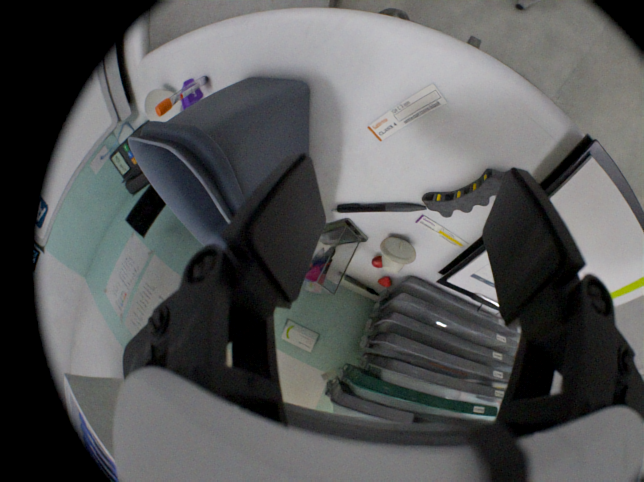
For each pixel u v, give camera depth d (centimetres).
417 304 36.7
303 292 57.5
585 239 13.9
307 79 13.5
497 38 37.5
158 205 38.9
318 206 7.2
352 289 60.4
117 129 20.8
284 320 53.4
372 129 16.9
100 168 23.3
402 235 30.0
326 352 53.0
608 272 14.7
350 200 27.3
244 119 9.6
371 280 49.1
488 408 32.1
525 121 10.7
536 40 28.8
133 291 39.6
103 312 30.0
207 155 7.5
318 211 7.2
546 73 39.4
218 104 9.7
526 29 26.7
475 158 15.8
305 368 50.0
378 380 29.9
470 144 14.8
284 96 11.8
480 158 15.6
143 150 7.8
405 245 29.1
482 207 20.1
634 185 44.8
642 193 42.7
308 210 6.4
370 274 46.3
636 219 8.2
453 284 33.0
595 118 39.6
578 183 10.5
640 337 49.5
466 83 10.4
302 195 5.8
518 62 42.5
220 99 10.1
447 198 20.4
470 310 38.7
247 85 11.9
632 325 60.0
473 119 12.8
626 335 62.8
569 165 11.3
